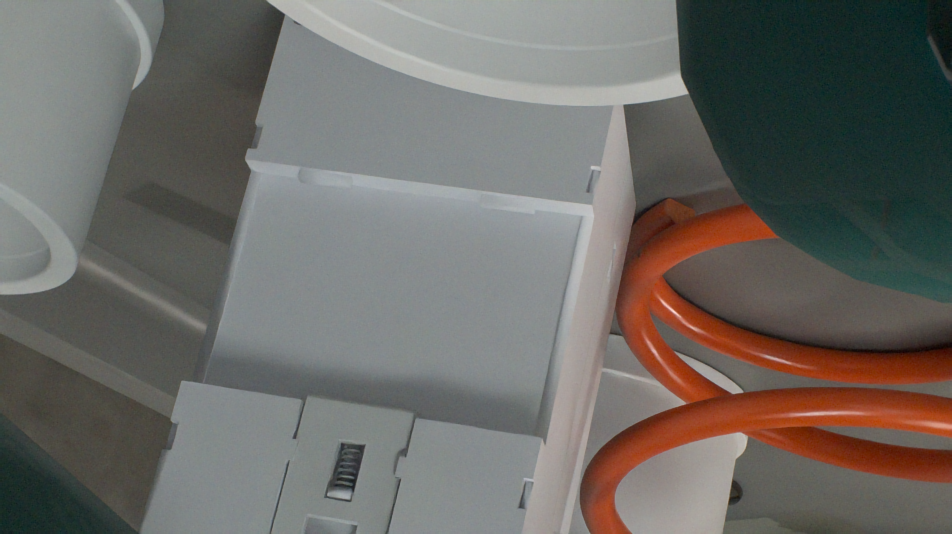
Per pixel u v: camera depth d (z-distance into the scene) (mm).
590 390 294
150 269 417
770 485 464
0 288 309
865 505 462
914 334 359
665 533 385
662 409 390
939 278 60
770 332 373
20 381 525
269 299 274
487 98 277
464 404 264
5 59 269
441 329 269
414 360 267
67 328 410
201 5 299
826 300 353
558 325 266
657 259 325
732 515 495
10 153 268
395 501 257
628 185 300
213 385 266
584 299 274
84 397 541
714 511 398
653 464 387
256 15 298
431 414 264
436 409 264
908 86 50
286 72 283
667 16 200
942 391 383
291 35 286
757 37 58
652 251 325
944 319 350
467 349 267
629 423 387
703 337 368
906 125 52
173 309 431
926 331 356
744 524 500
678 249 321
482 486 255
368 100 280
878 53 51
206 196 371
